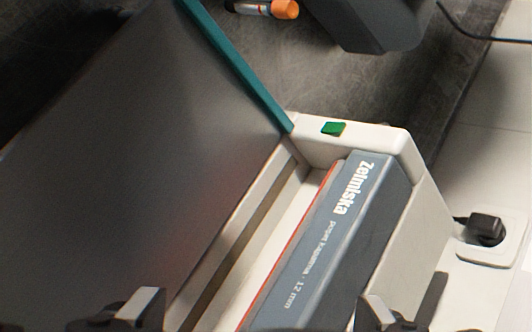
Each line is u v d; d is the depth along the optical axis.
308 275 0.435
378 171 0.482
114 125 0.380
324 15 0.598
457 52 0.914
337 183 0.483
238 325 0.449
